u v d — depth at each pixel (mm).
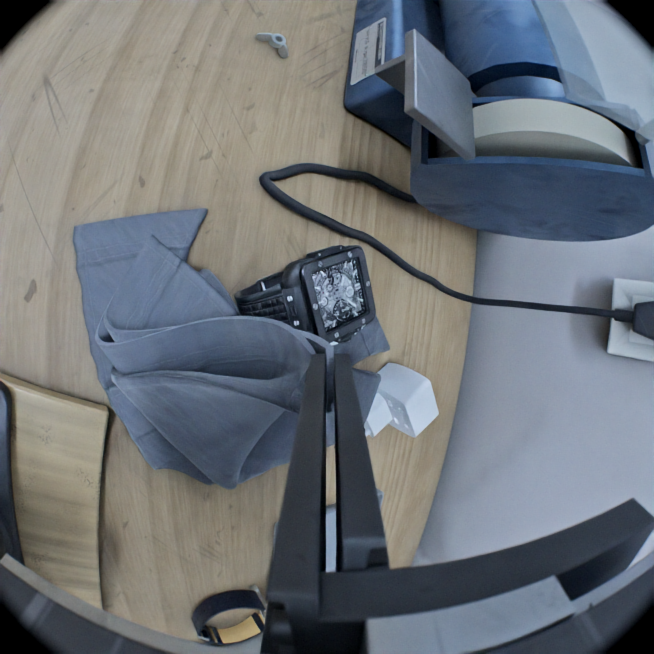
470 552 339
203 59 147
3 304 104
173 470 176
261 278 201
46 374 124
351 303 169
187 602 182
